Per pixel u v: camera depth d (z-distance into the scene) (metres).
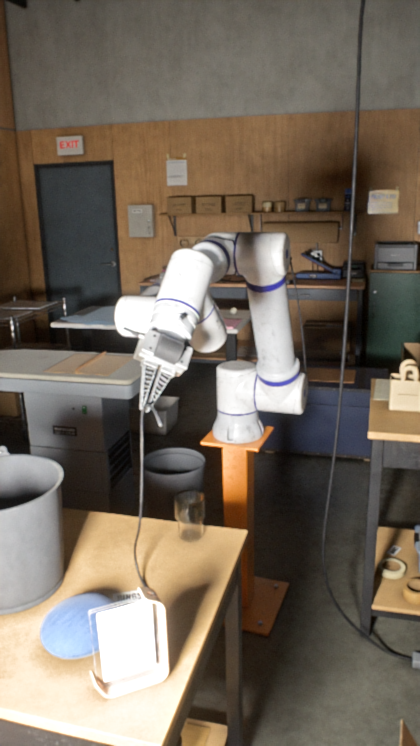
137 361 3.036
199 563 1.491
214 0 5.678
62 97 6.336
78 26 6.078
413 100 5.487
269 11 5.583
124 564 1.494
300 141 5.839
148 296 1.447
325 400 3.931
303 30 5.556
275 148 5.919
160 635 1.125
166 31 5.874
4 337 6.615
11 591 1.299
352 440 3.961
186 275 1.277
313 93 5.694
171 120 6.113
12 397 4.383
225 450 2.409
